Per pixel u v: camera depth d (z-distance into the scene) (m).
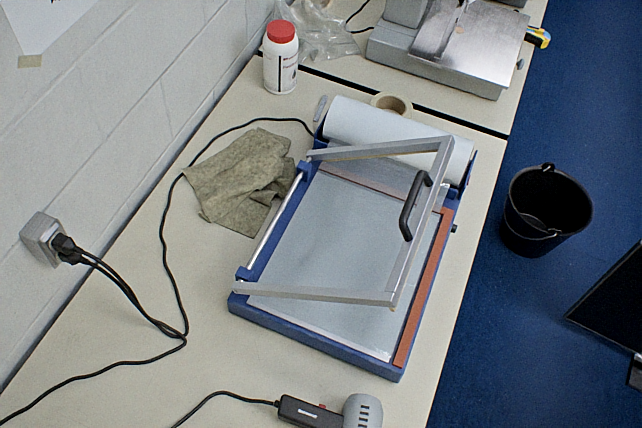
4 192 0.902
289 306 1.120
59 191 1.036
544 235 2.120
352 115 1.291
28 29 0.827
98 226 1.208
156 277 1.212
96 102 1.046
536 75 2.985
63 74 0.934
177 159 1.400
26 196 0.955
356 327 1.105
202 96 1.464
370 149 1.206
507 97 1.616
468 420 1.932
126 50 1.077
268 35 1.421
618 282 1.823
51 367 1.087
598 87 2.966
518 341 2.112
